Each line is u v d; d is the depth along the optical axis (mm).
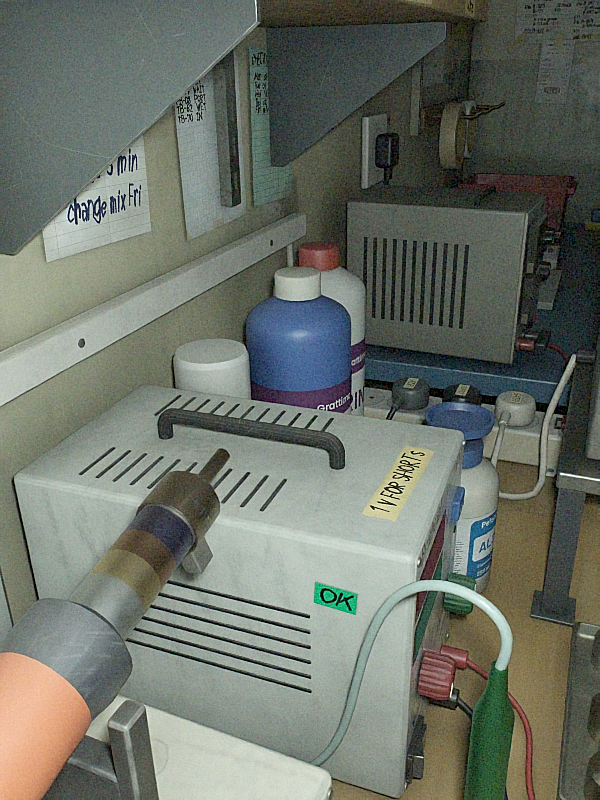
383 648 328
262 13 433
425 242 764
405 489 351
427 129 1191
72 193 334
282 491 352
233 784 243
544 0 1350
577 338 865
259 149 627
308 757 376
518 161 1477
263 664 360
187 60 289
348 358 521
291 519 330
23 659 199
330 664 344
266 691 368
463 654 431
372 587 317
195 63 289
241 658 364
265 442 398
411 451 385
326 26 588
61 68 311
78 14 299
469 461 475
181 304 522
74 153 326
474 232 739
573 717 413
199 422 389
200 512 262
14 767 181
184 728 264
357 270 809
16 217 352
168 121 498
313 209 771
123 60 299
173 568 251
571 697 425
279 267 709
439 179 1330
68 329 412
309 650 345
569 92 1395
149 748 204
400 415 705
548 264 812
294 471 369
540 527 587
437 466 371
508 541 571
